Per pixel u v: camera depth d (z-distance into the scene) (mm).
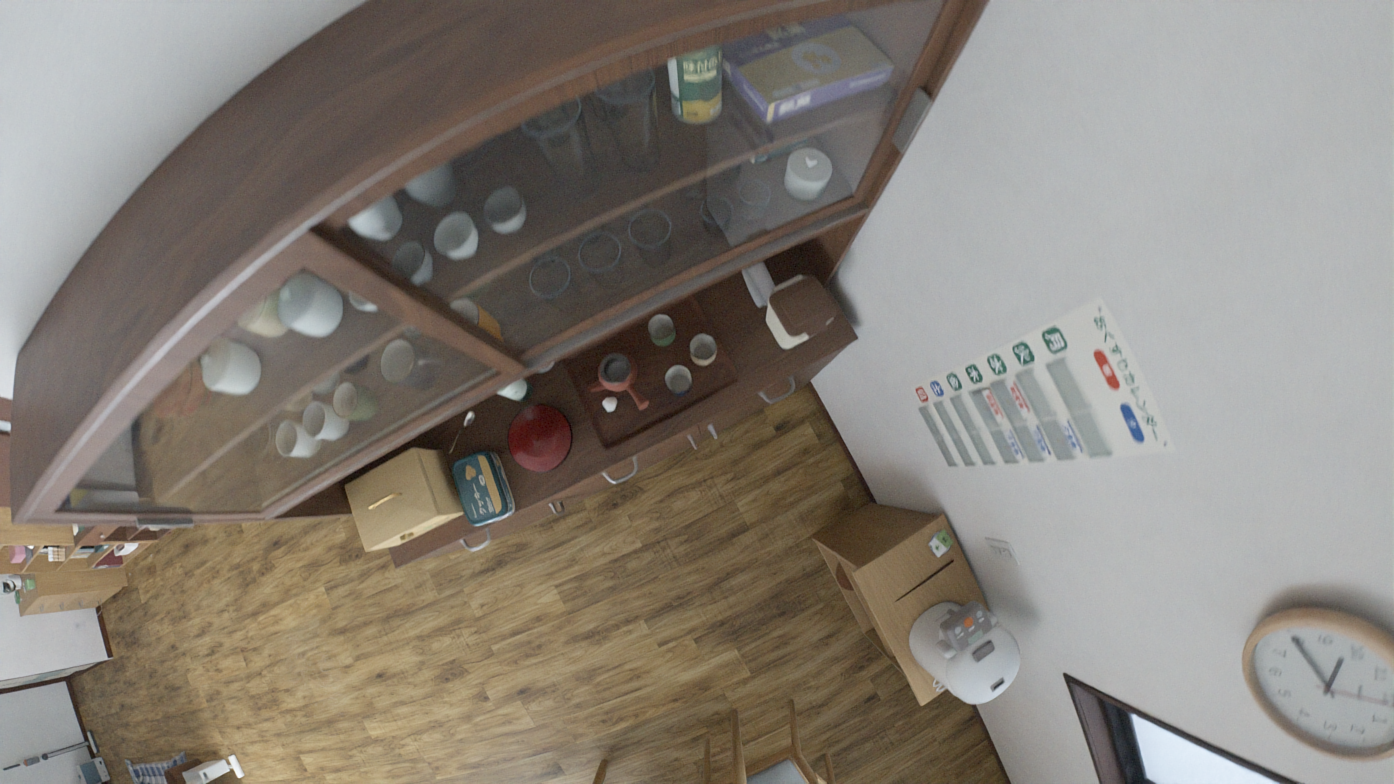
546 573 1845
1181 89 258
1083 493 641
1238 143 228
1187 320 361
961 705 1641
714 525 1895
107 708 1339
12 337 217
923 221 787
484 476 1066
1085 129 391
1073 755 857
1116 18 280
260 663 1649
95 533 1154
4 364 219
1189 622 433
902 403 1229
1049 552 790
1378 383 149
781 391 1588
